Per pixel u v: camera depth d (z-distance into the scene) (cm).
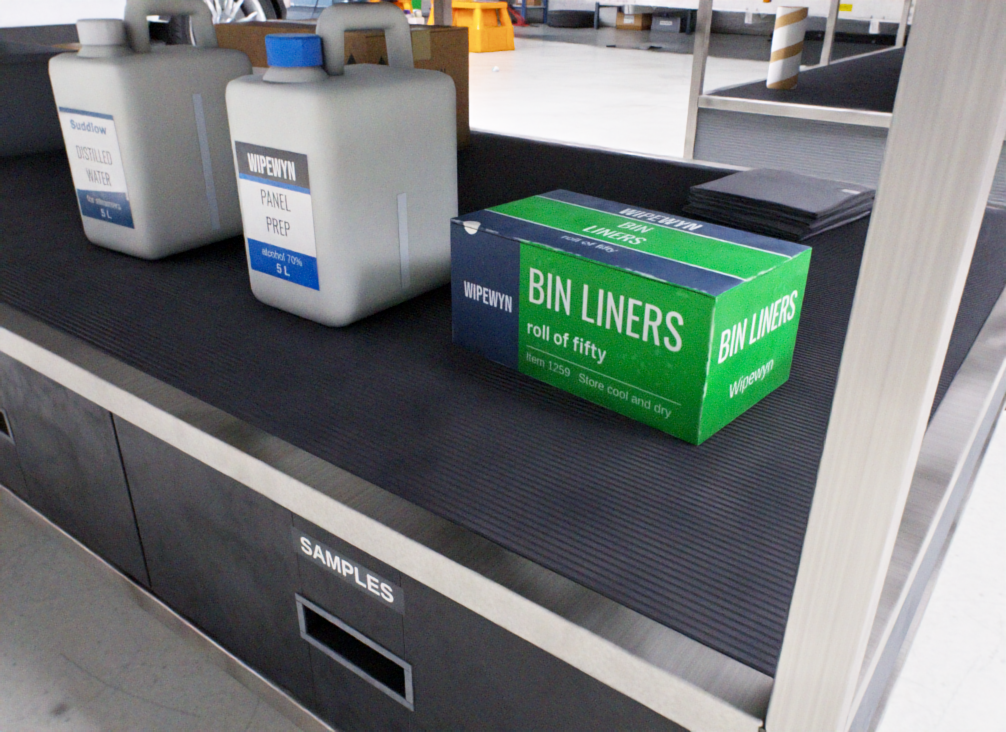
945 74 24.5
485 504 52.7
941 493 54.6
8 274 90.3
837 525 31.8
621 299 59.9
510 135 171.1
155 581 77.0
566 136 346.1
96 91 86.7
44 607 88.4
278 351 73.4
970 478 98.5
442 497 53.3
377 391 66.8
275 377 68.6
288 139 70.6
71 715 75.7
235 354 72.5
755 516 52.0
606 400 64.1
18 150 145.7
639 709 42.9
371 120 72.4
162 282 88.7
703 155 237.1
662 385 59.9
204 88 93.3
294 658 65.1
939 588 93.2
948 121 24.8
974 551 99.3
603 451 58.7
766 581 46.5
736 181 118.4
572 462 57.4
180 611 76.3
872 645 42.1
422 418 62.7
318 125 68.5
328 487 54.1
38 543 98.1
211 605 71.2
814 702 35.4
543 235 65.8
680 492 54.2
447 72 147.1
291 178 72.1
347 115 70.0
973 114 24.4
